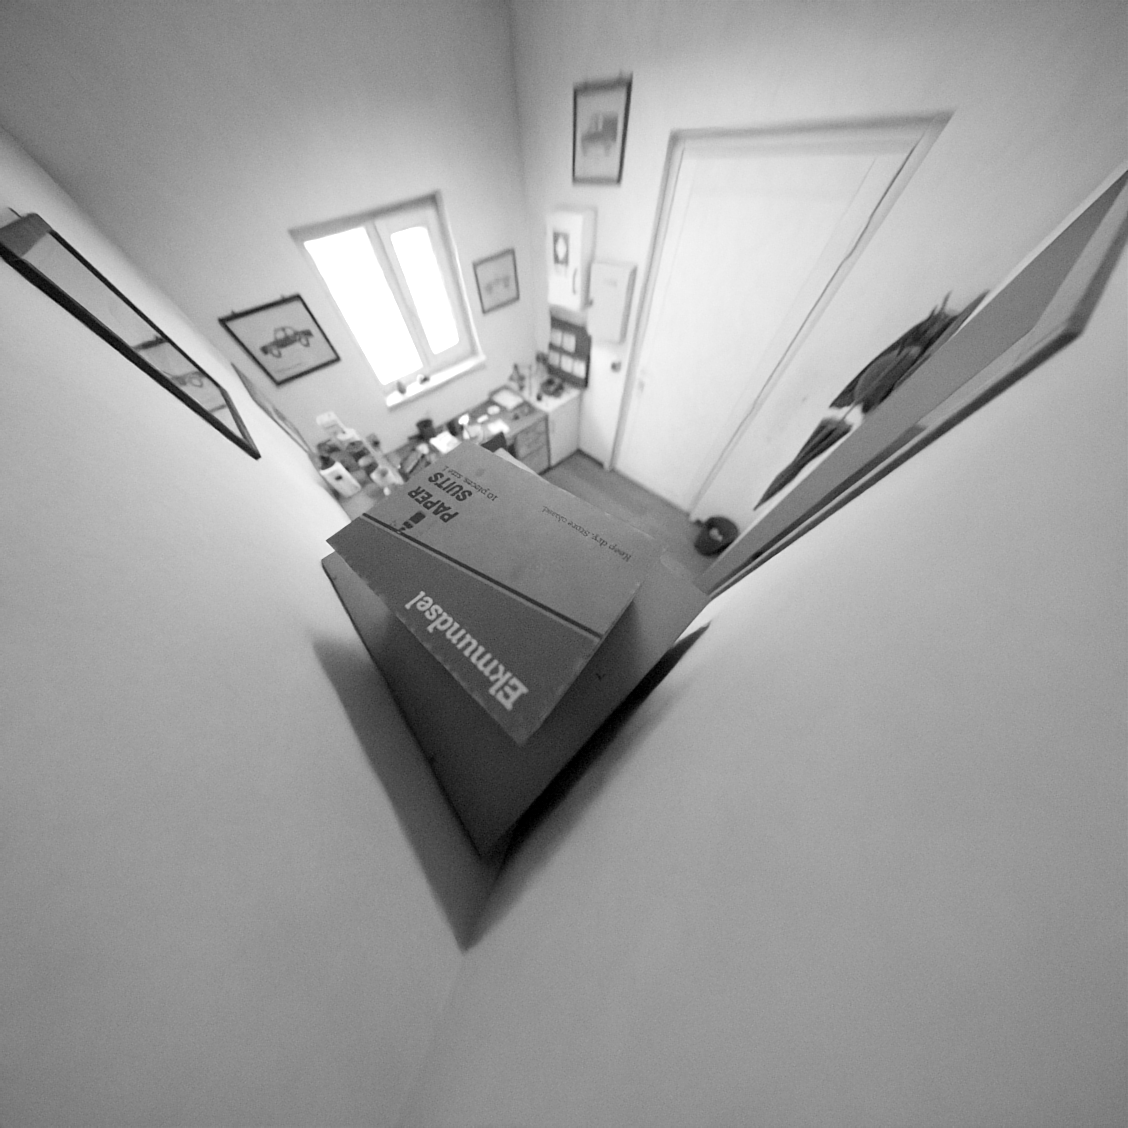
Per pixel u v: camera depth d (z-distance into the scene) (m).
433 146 1.538
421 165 1.553
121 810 0.127
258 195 1.290
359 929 0.172
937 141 0.896
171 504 0.304
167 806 0.140
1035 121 0.789
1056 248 0.587
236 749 0.185
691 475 2.431
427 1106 0.121
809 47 0.950
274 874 0.156
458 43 1.386
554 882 0.187
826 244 1.200
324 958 0.149
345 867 0.190
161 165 1.113
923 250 1.024
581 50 1.334
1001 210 0.890
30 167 0.853
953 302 1.043
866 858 0.066
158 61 1.002
